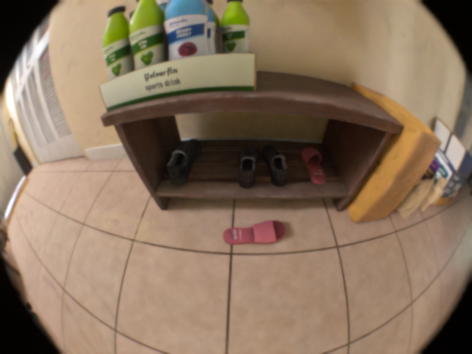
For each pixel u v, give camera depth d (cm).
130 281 28.8
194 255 36.4
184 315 25.0
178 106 21.1
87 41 21.6
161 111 21.5
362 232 38.3
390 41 21.2
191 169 46.0
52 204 41.6
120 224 40.9
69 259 26.7
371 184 33.3
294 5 23.5
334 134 46.0
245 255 36.9
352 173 37.0
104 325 16.2
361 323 18.6
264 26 30.1
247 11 26.7
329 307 24.8
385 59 27.8
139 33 13.6
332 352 14.9
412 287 18.7
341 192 39.0
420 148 17.9
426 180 27.2
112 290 25.4
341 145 42.3
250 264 35.0
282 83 27.0
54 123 46.4
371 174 33.4
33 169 68.5
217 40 27.9
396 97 37.2
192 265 34.5
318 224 42.1
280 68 39.8
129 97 21.0
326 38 29.8
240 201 48.8
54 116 44.1
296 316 24.7
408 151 19.7
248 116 52.8
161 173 43.1
